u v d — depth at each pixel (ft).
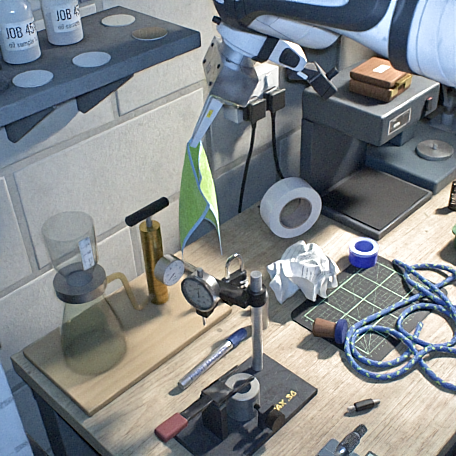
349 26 2.082
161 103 3.735
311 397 3.235
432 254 4.125
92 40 2.883
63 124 3.301
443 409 3.179
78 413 3.225
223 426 2.976
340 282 3.928
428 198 4.565
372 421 3.136
